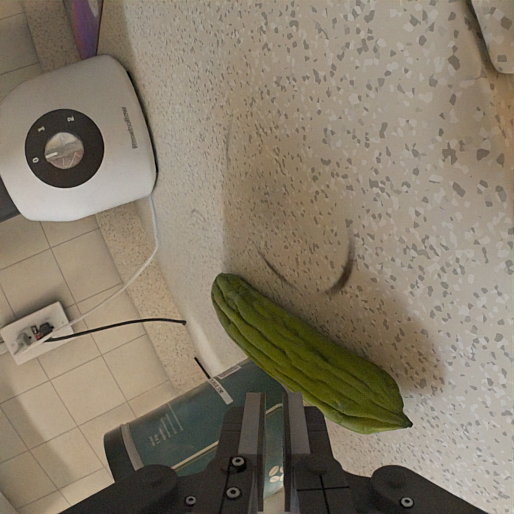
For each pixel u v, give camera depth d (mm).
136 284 633
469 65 74
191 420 270
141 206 557
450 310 111
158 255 602
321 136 133
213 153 228
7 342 528
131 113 310
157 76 260
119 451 250
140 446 254
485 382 107
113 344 635
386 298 139
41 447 578
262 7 127
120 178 336
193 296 478
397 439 172
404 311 132
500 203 82
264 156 175
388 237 124
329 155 134
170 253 496
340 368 156
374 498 73
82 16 413
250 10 134
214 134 214
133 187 356
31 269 565
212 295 264
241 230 240
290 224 181
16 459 557
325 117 126
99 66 307
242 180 208
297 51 123
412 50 85
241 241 248
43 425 580
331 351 166
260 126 167
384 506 70
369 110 107
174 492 75
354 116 114
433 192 100
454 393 123
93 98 296
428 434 146
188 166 281
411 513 64
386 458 190
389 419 136
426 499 67
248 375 303
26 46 527
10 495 550
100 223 599
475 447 121
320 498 71
